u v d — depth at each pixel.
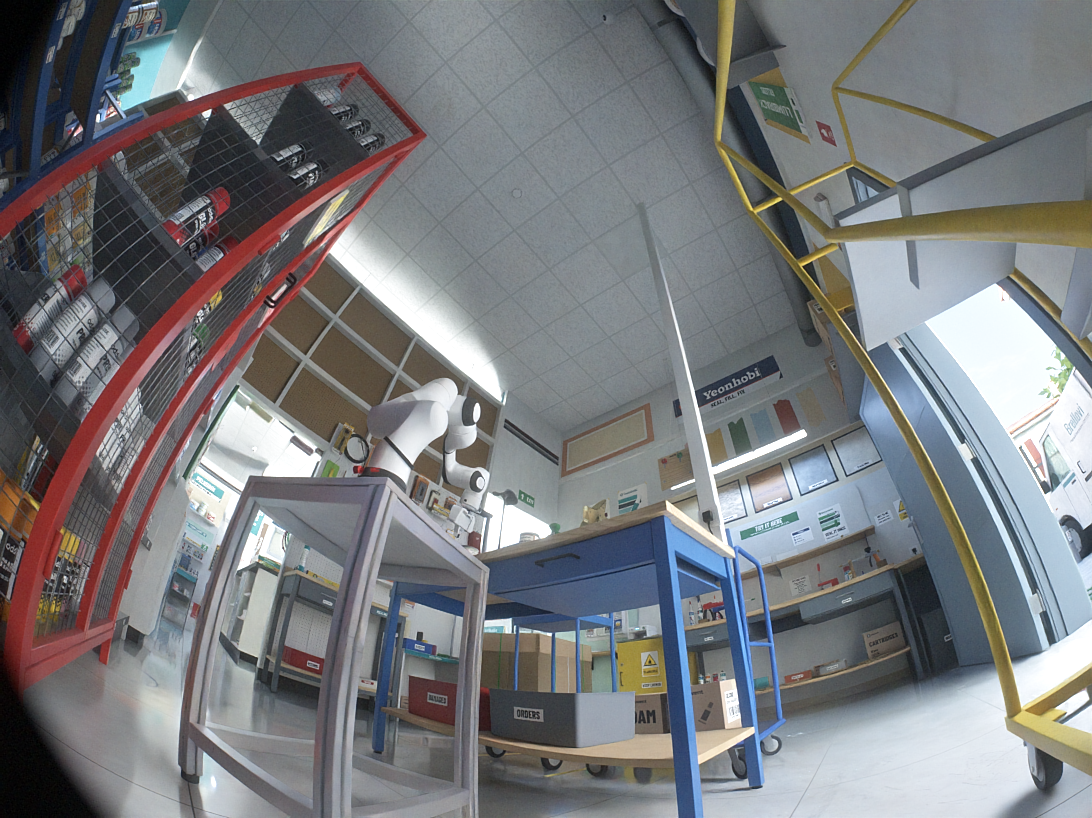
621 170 3.485
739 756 0.864
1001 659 0.307
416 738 1.338
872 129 1.122
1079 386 2.343
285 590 1.749
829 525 3.182
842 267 2.545
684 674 0.686
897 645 1.995
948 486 1.568
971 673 1.060
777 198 1.411
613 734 0.841
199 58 1.500
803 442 3.884
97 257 0.263
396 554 0.793
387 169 1.222
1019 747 0.246
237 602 2.354
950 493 1.551
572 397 5.693
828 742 0.989
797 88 1.504
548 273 4.252
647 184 3.601
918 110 0.694
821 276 3.298
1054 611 0.736
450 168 3.290
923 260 0.371
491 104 2.905
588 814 0.602
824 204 2.112
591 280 4.355
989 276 0.651
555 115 3.053
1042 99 0.335
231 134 0.480
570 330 4.836
